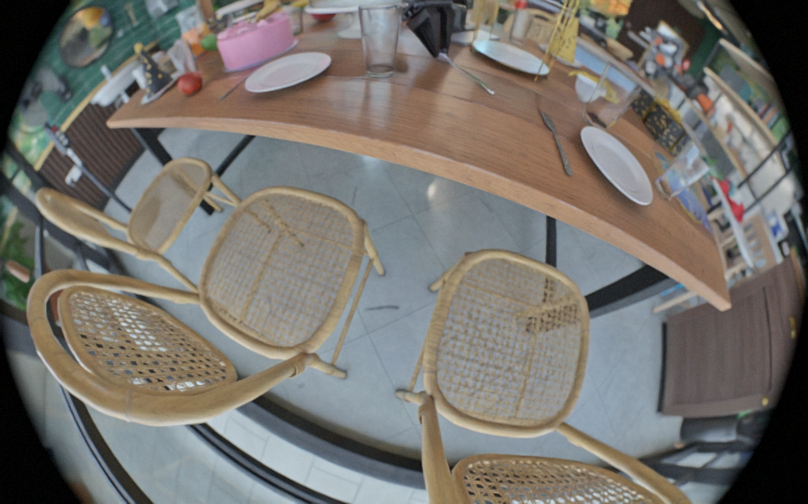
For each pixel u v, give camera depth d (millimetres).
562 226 1132
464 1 402
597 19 2957
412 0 271
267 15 330
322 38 455
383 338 860
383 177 1203
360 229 542
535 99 344
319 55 353
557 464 223
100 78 542
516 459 243
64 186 556
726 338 339
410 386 601
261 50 370
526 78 390
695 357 506
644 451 527
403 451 667
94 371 69
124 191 1150
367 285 949
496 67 397
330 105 291
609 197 247
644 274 357
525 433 351
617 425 644
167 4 548
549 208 250
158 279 874
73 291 108
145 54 271
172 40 924
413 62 372
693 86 600
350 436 684
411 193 1164
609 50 1255
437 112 290
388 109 288
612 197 248
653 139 387
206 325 813
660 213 249
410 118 280
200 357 247
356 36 443
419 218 1101
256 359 781
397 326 883
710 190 688
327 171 1211
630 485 111
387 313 903
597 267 1030
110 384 72
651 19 1631
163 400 105
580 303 485
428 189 1181
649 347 813
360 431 696
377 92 309
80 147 625
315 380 771
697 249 225
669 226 239
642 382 728
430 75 346
